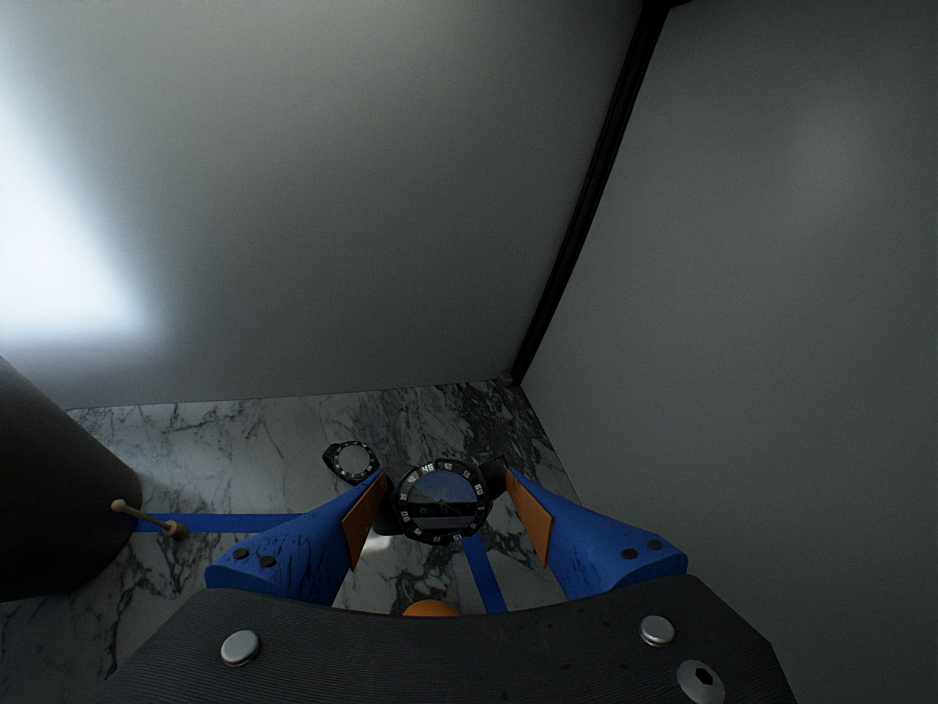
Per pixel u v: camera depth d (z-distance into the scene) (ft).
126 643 0.352
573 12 0.434
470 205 0.911
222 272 0.746
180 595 0.507
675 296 0.713
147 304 0.663
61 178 0.311
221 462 0.922
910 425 0.188
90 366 0.671
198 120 0.402
